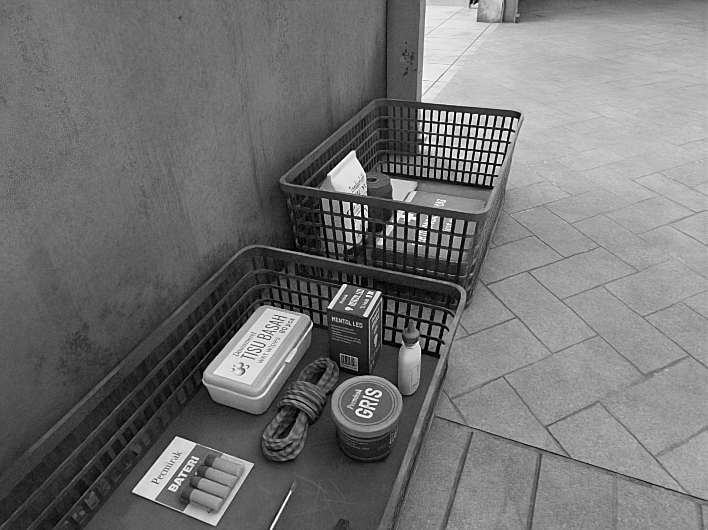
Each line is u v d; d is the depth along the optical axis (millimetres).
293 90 913
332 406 628
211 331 754
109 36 530
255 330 770
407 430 682
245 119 790
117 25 537
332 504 598
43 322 520
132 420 627
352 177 933
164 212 658
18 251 481
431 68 2301
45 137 485
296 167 923
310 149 1022
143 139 601
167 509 598
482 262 990
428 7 3827
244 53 755
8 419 504
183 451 660
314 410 670
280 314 800
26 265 491
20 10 441
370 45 1221
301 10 887
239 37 737
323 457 650
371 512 589
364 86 1234
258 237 894
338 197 837
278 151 904
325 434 679
